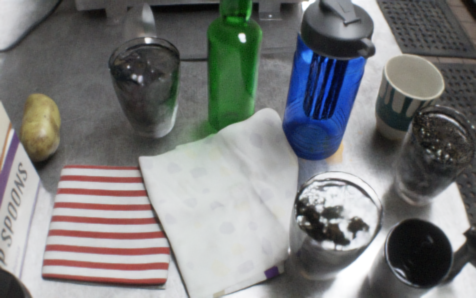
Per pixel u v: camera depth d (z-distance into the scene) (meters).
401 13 2.276
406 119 0.523
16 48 0.675
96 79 0.632
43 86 0.622
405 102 0.502
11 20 0.724
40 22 0.712
